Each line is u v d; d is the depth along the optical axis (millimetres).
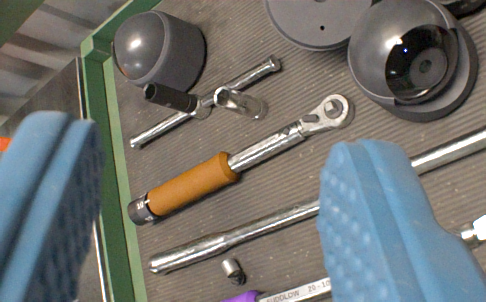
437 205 424
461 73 403
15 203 54
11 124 898
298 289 466
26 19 708
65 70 803
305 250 498
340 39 441
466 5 407
